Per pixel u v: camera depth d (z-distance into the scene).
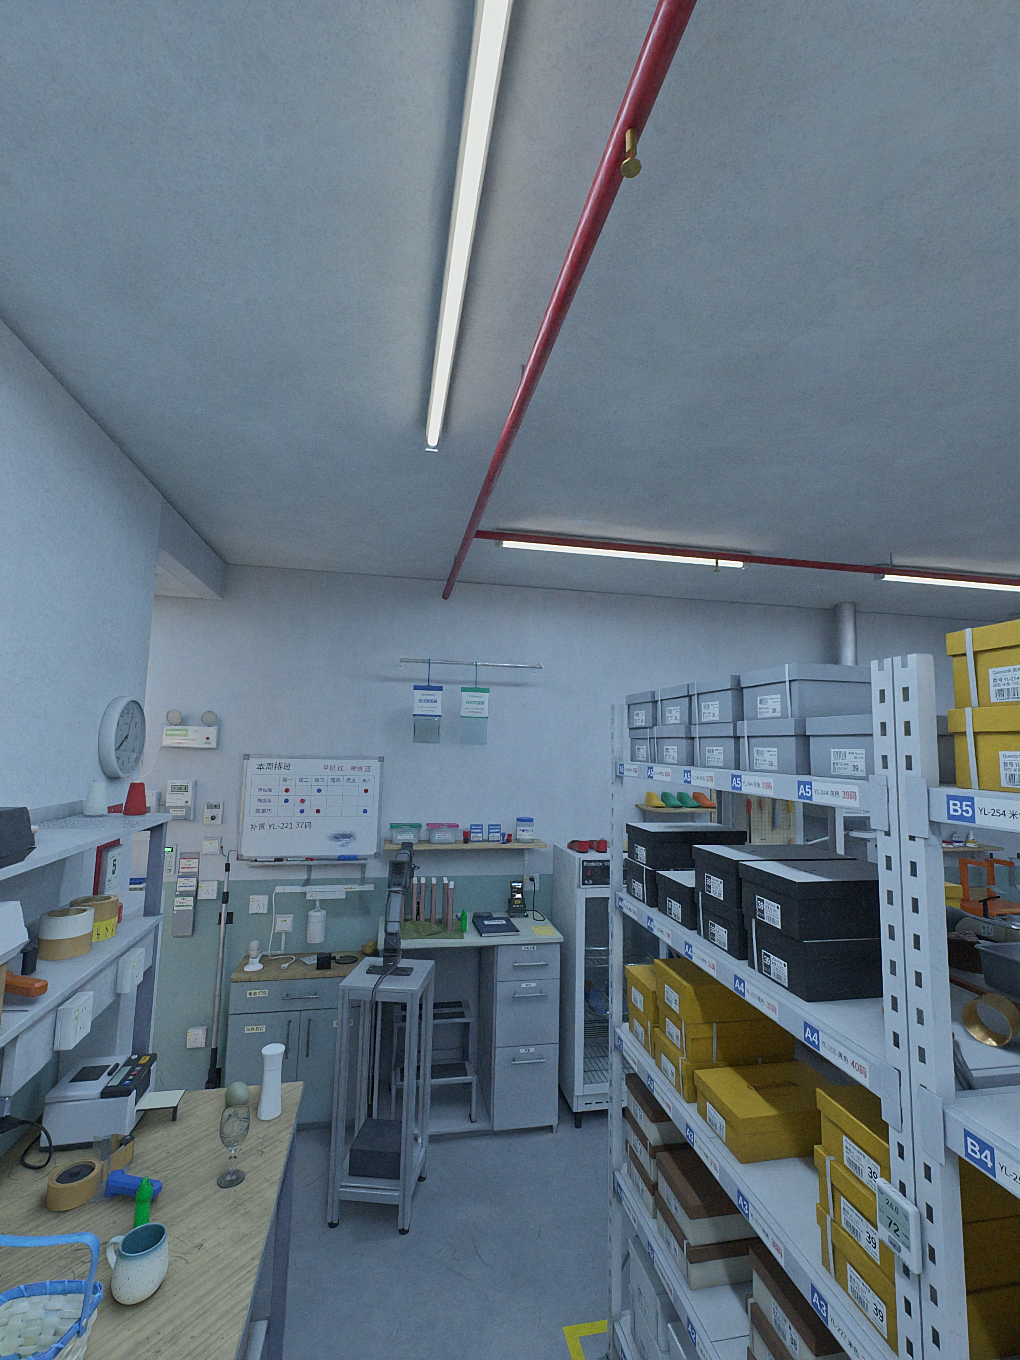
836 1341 1.091
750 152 0.977
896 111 0.912
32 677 1.593
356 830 3.339
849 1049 0.981
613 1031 1.942
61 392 1.673
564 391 1.641
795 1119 1.353
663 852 1.821
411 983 2.473
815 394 1.630
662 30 0.723
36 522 1.582
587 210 0.971
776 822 3.811
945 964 0.847
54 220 1.139
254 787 3.257
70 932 1.487
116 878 2.091
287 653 3.366
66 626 1.747
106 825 1.620
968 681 0.854
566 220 1.110
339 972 2.981
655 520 2.554
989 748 0.812
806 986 1.149
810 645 4.028
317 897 3.085
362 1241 2.298
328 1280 2.131
